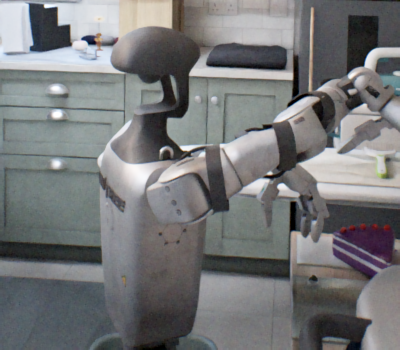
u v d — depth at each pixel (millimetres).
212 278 2982
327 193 1554
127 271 1030
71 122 3007
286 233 2924
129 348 1117
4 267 3066
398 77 2082
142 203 1006
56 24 3316
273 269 3016
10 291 2853
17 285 2900
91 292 2845
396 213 2833
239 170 965
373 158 1783
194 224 1042
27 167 3041
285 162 984
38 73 2997
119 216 1042
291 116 997
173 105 1137
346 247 1310
